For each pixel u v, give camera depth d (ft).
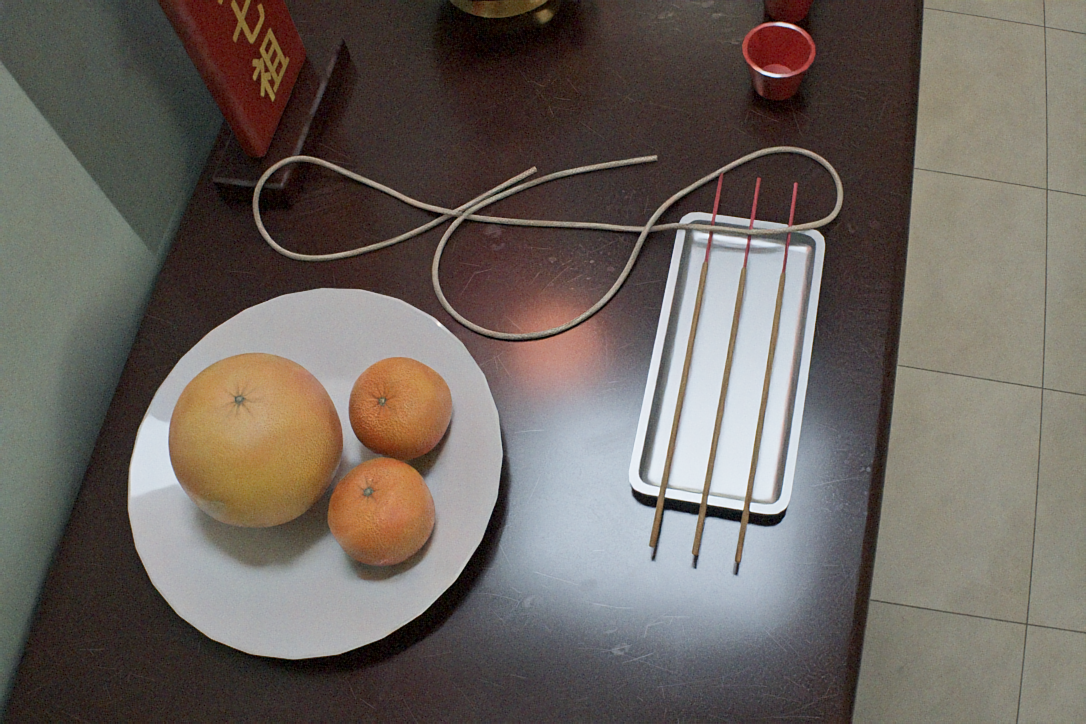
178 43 2.474
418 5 2.785
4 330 2.036
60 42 2.045
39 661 2.171
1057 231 6.166
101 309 2.361
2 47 1.878
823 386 2.245
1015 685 5.175
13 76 1.927
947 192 6.343
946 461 5.685
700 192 2.463
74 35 2.085
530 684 2.062
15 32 1.905
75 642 2.181
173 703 2.110
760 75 2.446
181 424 2.019
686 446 2.213
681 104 2.568
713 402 2.245
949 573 5.444
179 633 2.169
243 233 2.549
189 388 2.055
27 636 2.233
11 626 2.172
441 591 2.067
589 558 2.151
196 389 2.037
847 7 2.644
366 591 2.123
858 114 2.509
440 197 2.529
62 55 2.060
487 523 2.114
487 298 2.408
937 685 5.224
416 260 2.467
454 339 2.282
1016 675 5.194
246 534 2.225
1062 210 6.219
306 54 2.650
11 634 2.175
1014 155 6.403
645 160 2.501
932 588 5.424
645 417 2.209
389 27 2.764
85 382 2.341
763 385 2.203
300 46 2.587
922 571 5.465
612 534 2.166
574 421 2.271
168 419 2.295
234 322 2.359
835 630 2.042
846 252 2.365
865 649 5.339
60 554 2.269
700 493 2.137
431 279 2.443
